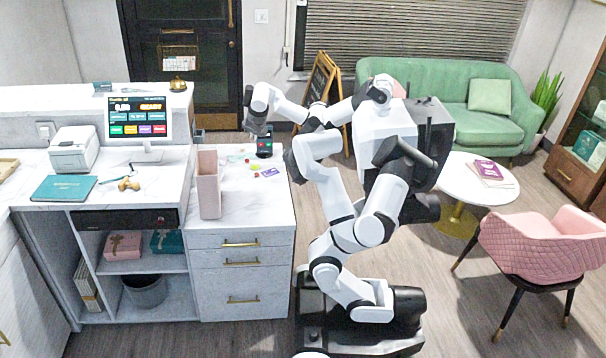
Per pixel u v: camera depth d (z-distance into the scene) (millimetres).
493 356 1836
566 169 2945
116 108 1453
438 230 2613
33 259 1516
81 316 1828
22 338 1362
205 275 1650
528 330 1962
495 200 2239
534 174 3270
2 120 1530
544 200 2953
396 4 3125
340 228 888
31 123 1554
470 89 3335
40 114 1514
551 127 3556
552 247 1530
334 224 898
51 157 1417
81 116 1562
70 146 1423
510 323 2000
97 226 1418
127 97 1455
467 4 3163
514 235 1719
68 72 2920
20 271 1382
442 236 2567
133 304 1908
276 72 3338
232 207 1569
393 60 3282
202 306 1785
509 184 2375
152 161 1567
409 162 993
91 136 1523
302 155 923
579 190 2817
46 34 2558
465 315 2042
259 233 1526
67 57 2899
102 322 1827
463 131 2975
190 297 1965
